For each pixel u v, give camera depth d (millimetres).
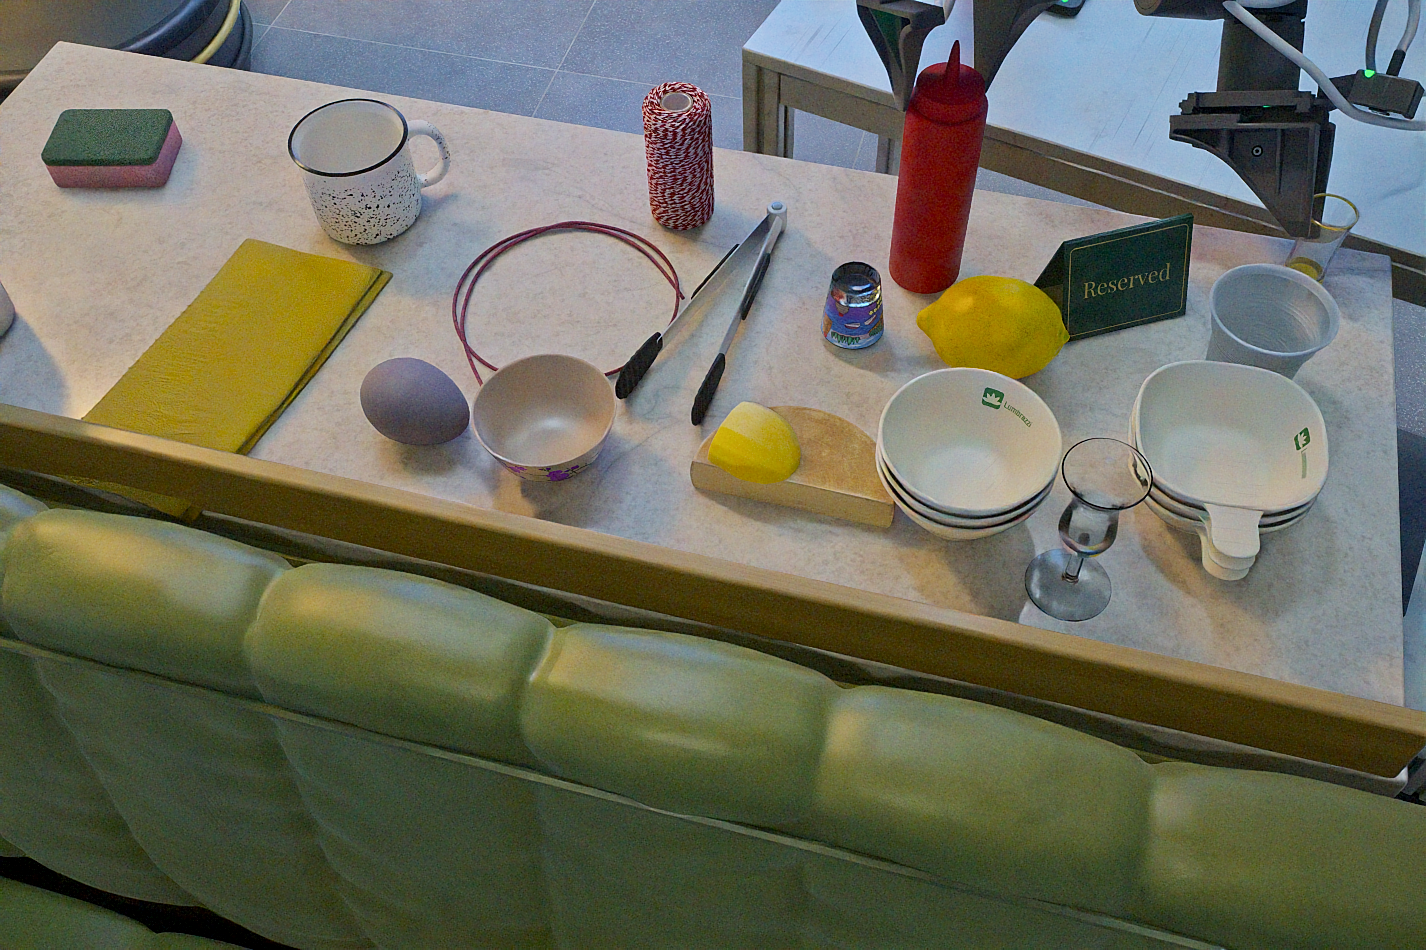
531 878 891
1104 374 977
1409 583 1549
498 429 933
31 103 1193
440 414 914
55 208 1110
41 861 1166
